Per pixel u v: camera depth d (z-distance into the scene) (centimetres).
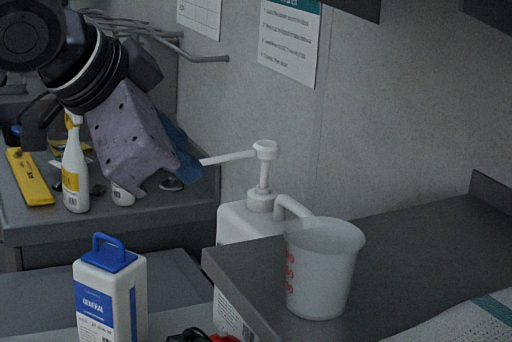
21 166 165.0
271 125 133.9
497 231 72.6
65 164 145.9
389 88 98.3
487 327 52.8
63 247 145.2
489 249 68.1
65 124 147.8
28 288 131.1
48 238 142.2
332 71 112.1
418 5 90.4
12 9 39.9
